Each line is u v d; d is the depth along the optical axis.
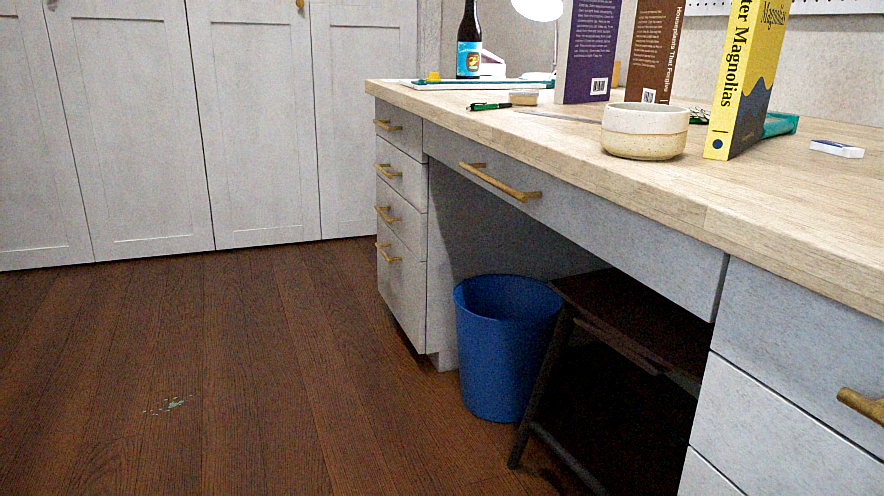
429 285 1.500
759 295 0.525
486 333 1.310
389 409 1.453
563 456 1.107
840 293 0.424
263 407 1.446
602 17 1.221
